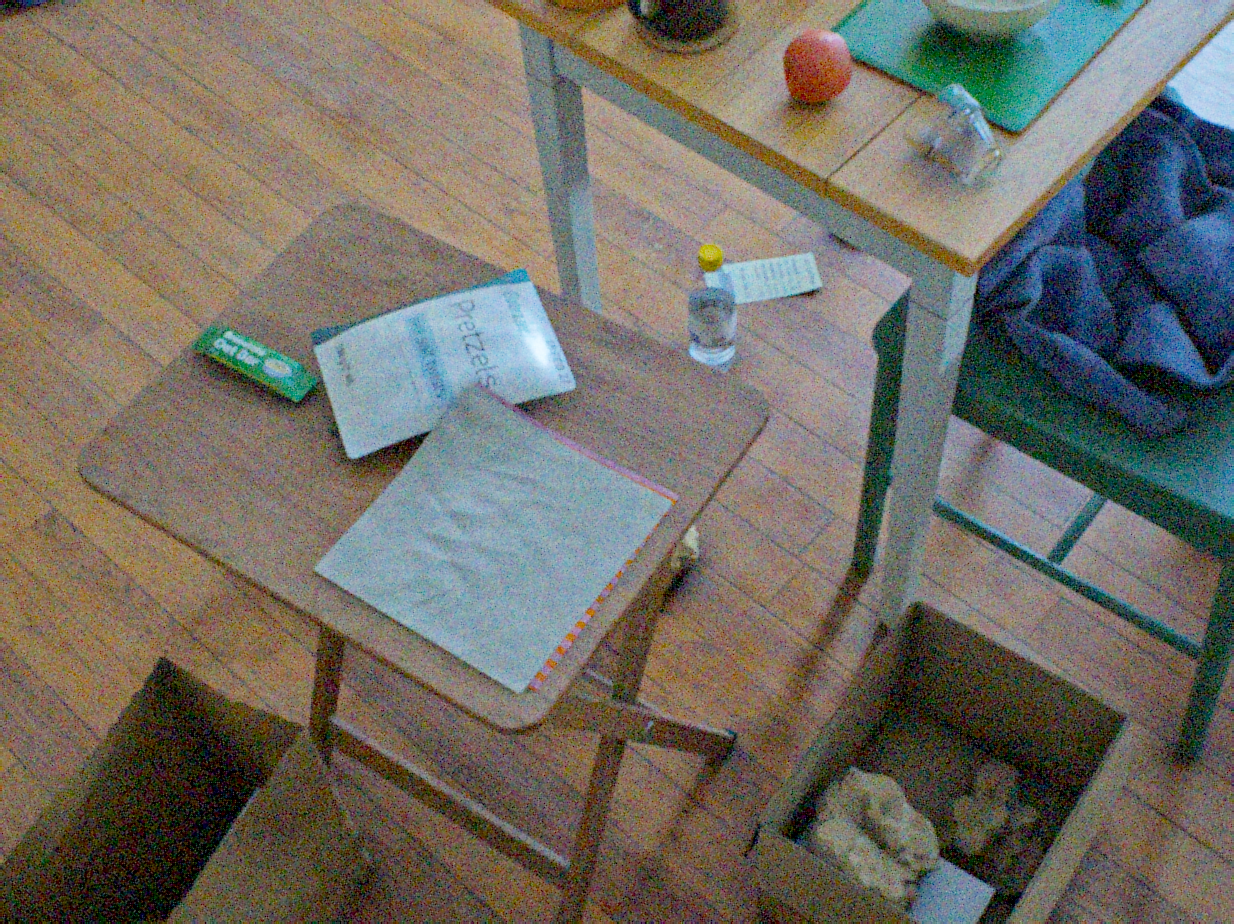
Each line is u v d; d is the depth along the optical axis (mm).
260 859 1611
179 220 2501
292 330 1475
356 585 1307
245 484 1377
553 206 1896
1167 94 2406
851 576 2051
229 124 2621
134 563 2135
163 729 1688
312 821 1679
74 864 1629
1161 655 1958
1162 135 1695
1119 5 1531
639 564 1304
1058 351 1586
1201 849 1815
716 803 1885
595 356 1433
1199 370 1555
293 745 1570
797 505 2119
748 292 2336
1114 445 1591
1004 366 1657
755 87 1507
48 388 2321
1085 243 1695
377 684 2006
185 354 1466
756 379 2245
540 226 2442
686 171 2490
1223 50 2567
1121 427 1603
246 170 2556
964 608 2013
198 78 2692
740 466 2161
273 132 2603
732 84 1512
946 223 1392
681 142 1631
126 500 1376
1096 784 1623
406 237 1533
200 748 1777
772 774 1901
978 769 1831
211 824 1855
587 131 2556
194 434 1412
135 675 2036
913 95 1487
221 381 1445
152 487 1382
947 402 1638
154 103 2663
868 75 1507
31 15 2818
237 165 2564
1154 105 1707
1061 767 1812
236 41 2741
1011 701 1776
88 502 2198
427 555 1320
